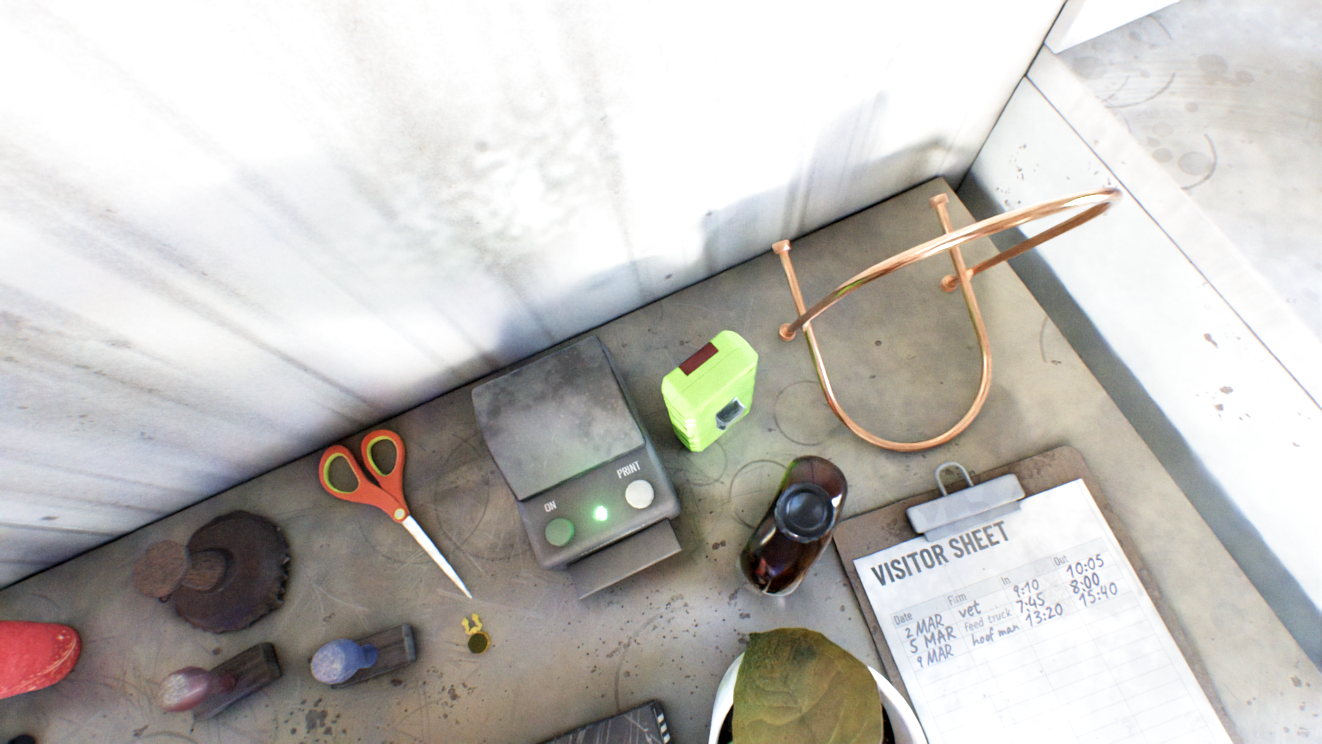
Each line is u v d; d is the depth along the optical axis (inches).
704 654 20.20
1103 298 22.82
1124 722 18.77
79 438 17.12
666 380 18.09
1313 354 16.84
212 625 20.76
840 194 23.82
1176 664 19.21
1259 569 21.59
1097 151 20.36
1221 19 20.44
